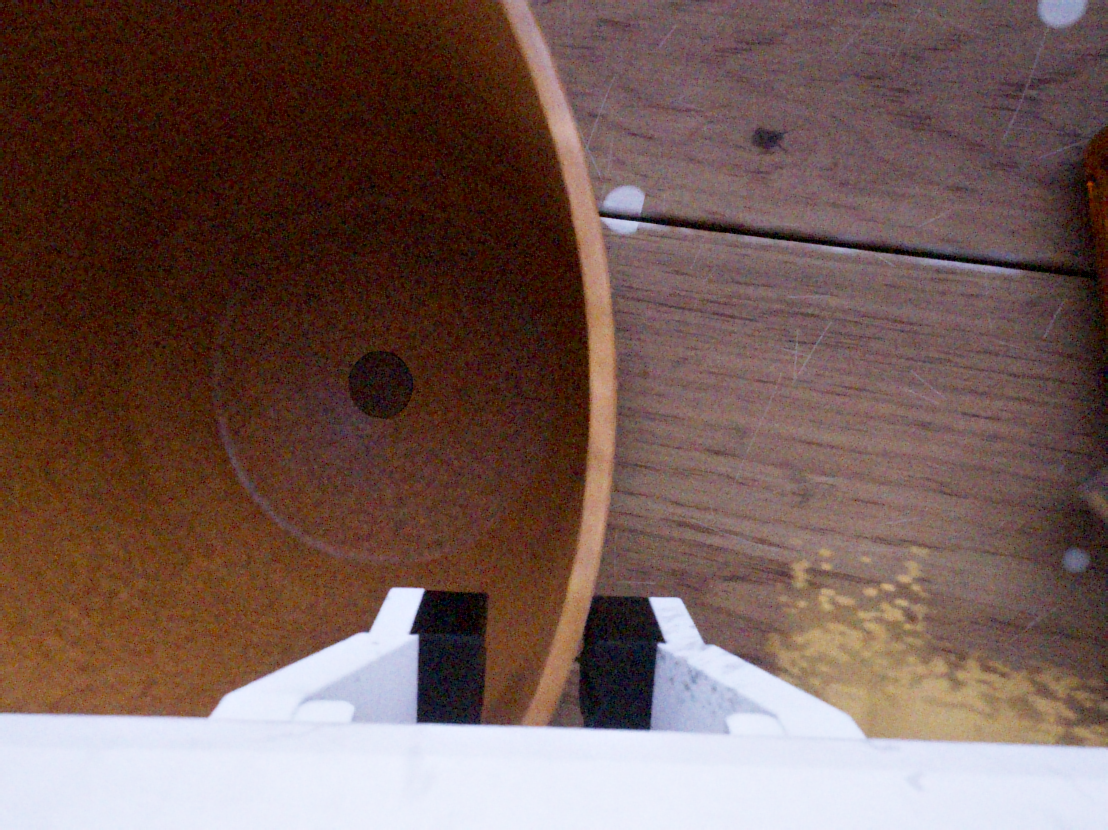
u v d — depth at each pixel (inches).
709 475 9.19
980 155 8.40
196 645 7.94
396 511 9.74
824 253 8.78
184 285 9.42
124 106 7.21
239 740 2.11
